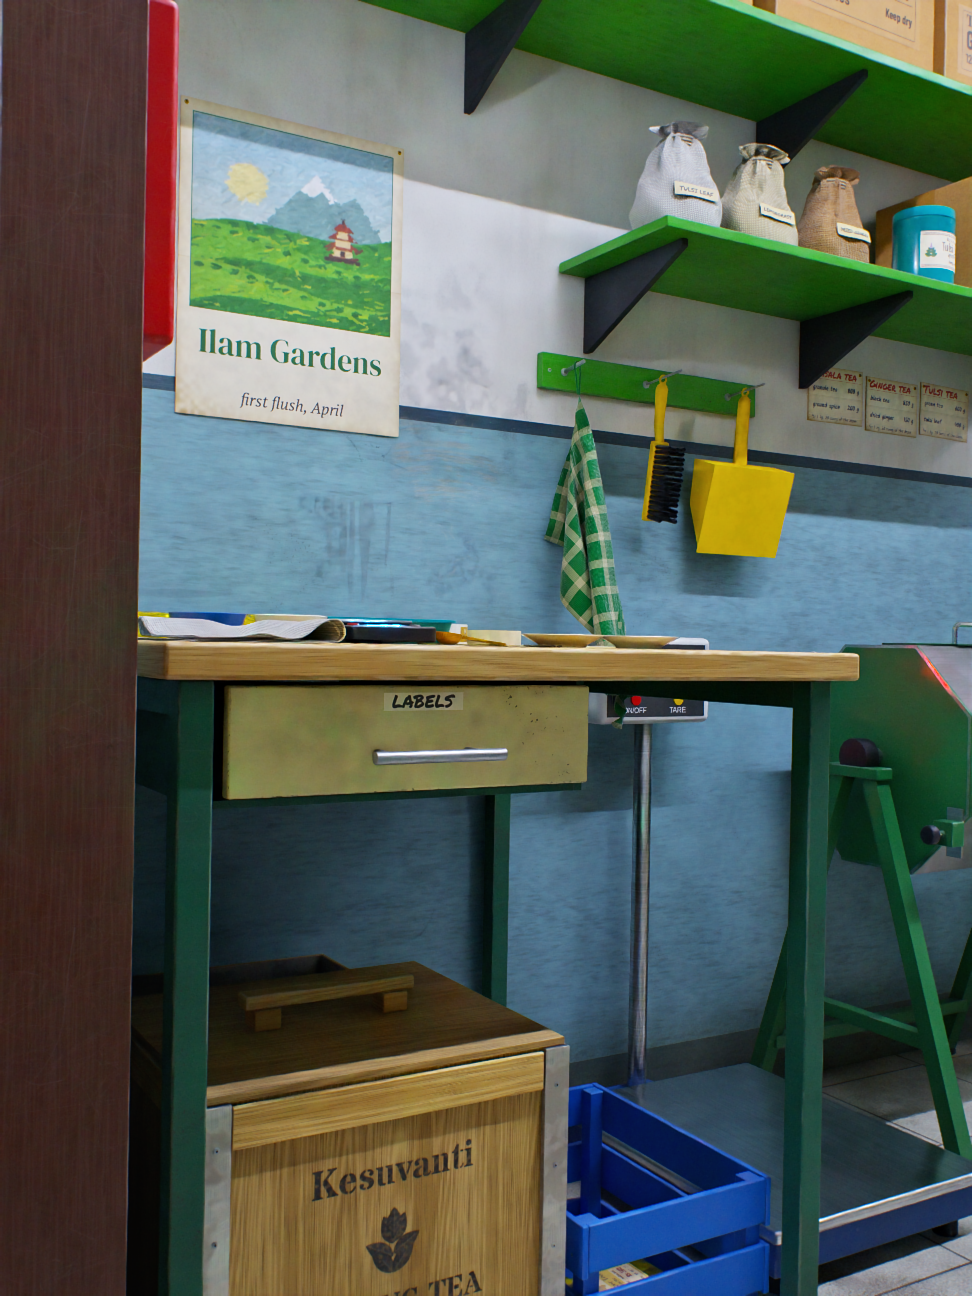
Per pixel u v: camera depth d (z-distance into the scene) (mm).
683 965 2322
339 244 1945
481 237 2078
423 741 1193
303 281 1916
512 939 2130
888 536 2583
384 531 1996
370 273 1973
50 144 973
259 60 1878
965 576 2706
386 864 2007
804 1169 1451
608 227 2210
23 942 972
